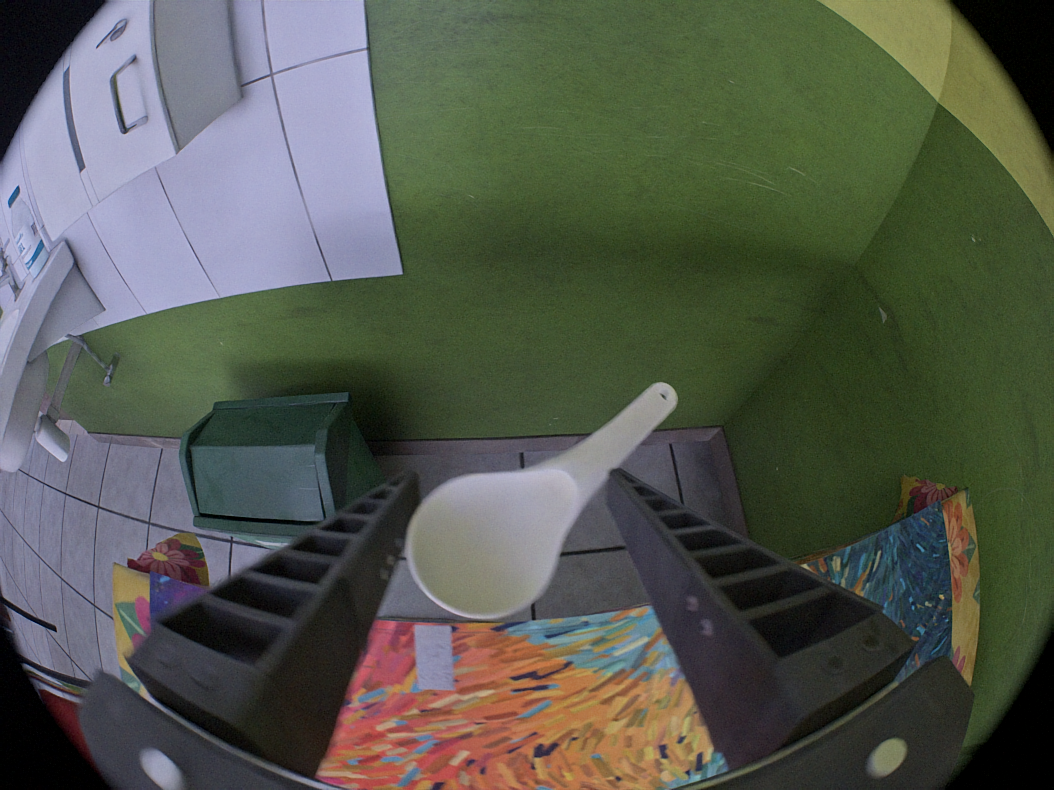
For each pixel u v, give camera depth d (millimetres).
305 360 639
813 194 393
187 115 168
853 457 529
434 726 144
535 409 848
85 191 141
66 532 639
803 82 257
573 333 640
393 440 929
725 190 407
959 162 194
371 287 516
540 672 163
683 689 158
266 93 245
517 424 903
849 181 361
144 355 546
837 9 148
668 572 81
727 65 264
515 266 511
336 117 295
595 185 409
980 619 157
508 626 175
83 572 597
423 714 147
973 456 259
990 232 182
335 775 117
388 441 927
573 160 380
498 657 166
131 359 546
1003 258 169
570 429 945
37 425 275
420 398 778
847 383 548
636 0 215
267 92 245
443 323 596
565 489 140
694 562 73
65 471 765
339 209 393
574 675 163
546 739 144
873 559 190
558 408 852
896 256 394
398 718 144
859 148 310
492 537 136
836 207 404
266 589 61
